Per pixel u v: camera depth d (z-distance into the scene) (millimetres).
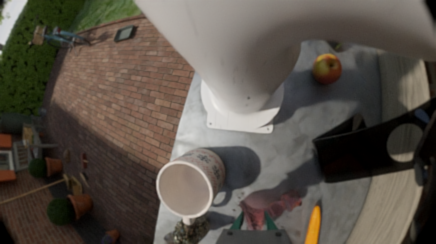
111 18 1776
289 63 60
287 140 228
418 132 81
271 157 230
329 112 217
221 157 249
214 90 97
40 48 1868
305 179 210
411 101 102
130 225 1163
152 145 1231
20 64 1397
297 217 199
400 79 129
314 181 205
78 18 2378
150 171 1199
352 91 208
